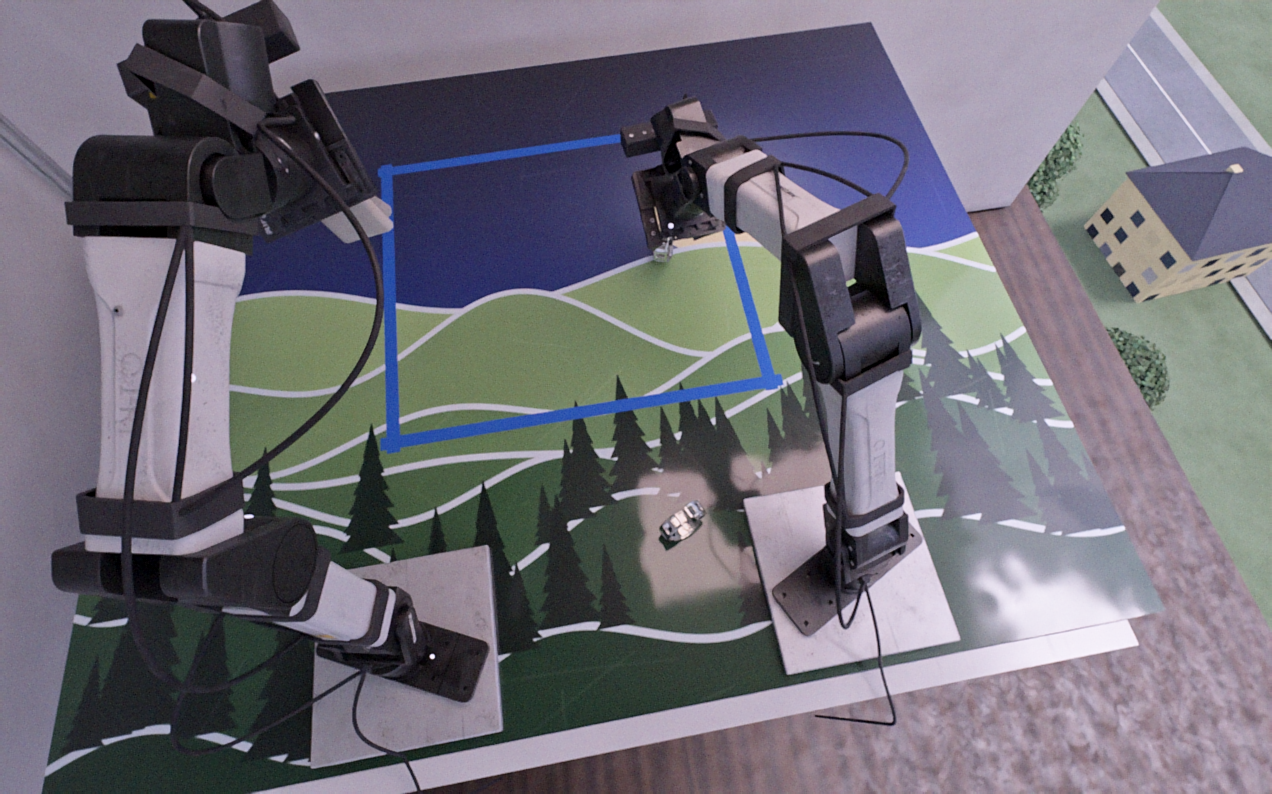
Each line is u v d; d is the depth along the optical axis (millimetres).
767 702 771
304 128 522
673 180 802
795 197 589
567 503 874
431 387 951
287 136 502
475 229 1075
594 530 858
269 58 495
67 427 1361
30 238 1342
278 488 888
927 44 1480
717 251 1050
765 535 840
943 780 1426
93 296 1488
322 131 546
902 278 541
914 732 1467
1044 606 811
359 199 566
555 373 959
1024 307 1944
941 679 780
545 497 878
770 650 793
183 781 740
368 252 388
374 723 752
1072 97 1706
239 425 929
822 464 894
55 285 1387
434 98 1207
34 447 1276
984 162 1882
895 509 676
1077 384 1833
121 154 362
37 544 1249
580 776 1437
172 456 371
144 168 360
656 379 953
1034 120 1760
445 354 974
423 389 950
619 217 1082
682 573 833
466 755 751
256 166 409
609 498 877
